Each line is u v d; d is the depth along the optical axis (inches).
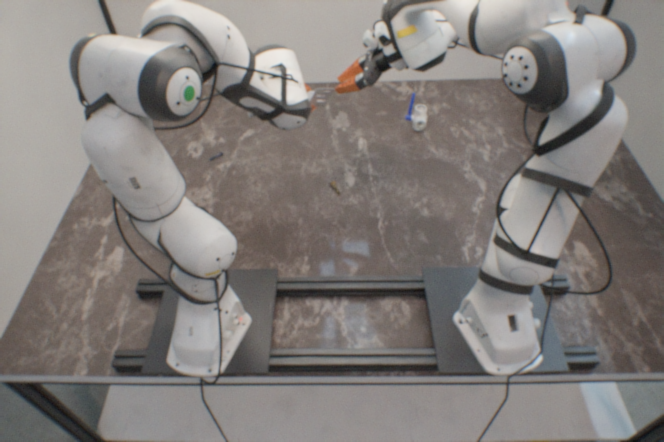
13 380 45.27
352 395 67.50
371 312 48.18
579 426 63.53
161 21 27.38
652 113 59.37
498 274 38.51
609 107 26.51
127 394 68.43
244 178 62.66
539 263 31.95
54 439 72.86
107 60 26.21
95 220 58.14
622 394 75.23
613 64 27.50
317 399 67.24
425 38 39.75
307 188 61.01
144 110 26.28
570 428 63.40
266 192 60.71
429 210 57.72
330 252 53.65
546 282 48.23
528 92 27.23
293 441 63.46
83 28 63.96
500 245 33.78
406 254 53.16
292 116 39.31
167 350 43.98
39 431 73.75
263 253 53.83
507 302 40.01
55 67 57.43
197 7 29.59
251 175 63.04
